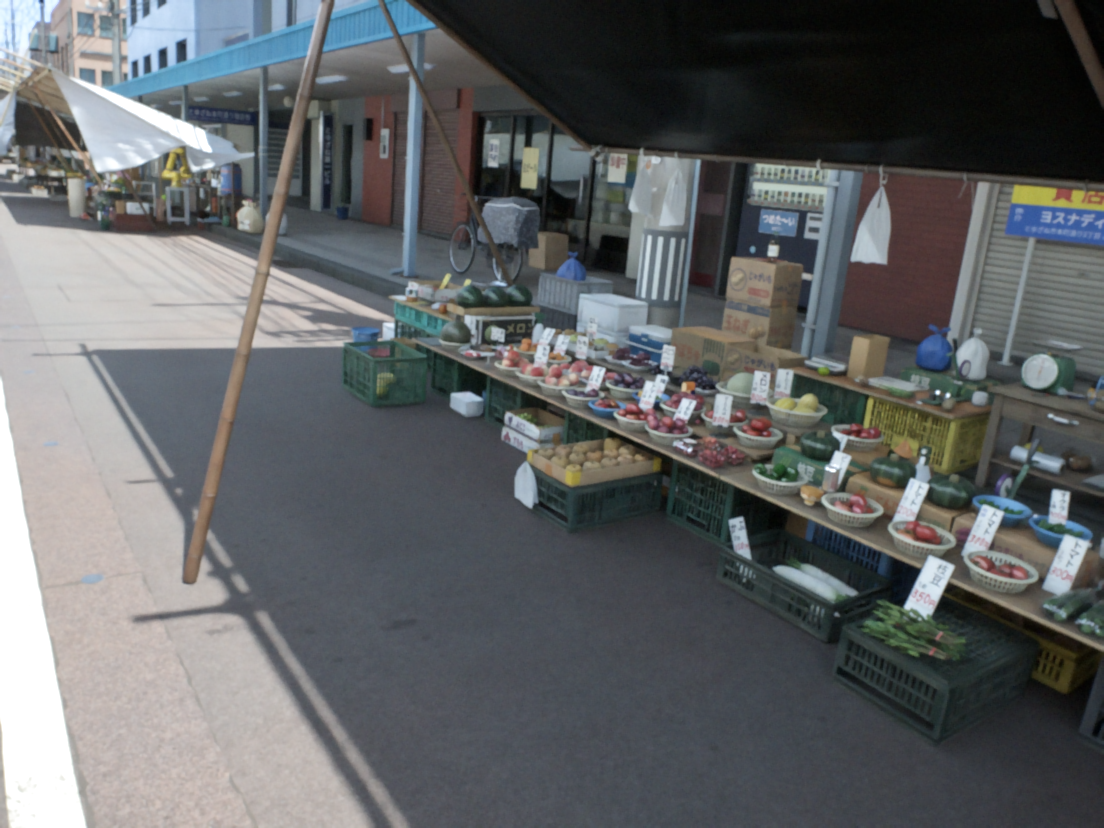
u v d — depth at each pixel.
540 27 4.778
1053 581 2.458
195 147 13.918
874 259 4.599
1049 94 3.168
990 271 7.009
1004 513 2.643
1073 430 3.682
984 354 4.525
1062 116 3.249
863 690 2.457
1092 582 2.546
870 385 4.617
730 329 5.839
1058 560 2.463
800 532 3.510
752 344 5.414
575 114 5.932
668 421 3.570
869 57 3.461
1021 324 6.834
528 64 5.453
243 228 14.142
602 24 4.277
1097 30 2.783
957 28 3.063
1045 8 2.779
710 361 5.455
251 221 13.992
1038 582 2.517
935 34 3.145
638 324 6.266
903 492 2.934
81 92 13.207
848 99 3.848
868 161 4.469
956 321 7.205
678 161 6.039
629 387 4.115
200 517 2.750
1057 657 2.577
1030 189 6.497
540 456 3.607
